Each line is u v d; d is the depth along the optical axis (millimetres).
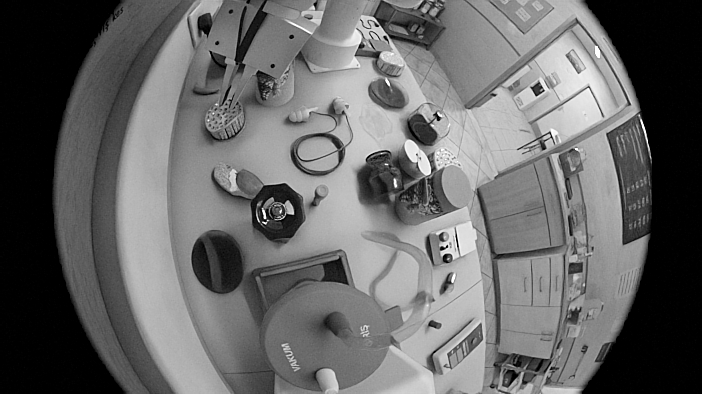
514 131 2450
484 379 1240
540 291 953
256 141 325
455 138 1795
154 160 149
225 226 277
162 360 61
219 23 130
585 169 771
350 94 410
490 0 966
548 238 960
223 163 282
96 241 52
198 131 293
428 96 1842
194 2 142
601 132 501
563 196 823
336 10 271
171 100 181
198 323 214
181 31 147
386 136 407
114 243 66
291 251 301
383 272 335
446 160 397
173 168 263
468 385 313
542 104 2447
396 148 407
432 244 365
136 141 108
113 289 52
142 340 53
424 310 339
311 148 353
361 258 331
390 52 450
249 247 282
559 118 2172
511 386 1319
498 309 1465
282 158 333
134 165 107
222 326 230
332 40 343
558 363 594
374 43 457
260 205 200
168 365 64
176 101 199
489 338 1384
